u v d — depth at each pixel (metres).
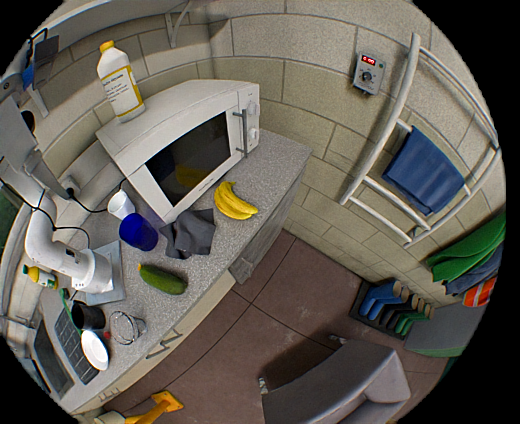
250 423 0.348
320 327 0.875
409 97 0.196
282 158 0.574
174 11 0.232
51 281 0.265
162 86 0.489
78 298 0.289
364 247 0.819
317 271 1.143
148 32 0.260
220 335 0.918
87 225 0.458
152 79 0.432
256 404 0.507
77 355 0.148
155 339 0.261
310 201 0.920
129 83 0.243
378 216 0.536
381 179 0.490
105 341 0.226
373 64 0.200
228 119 0.389
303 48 0.330
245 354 0.818
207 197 0.491
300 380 0.453
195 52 0.474
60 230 0.362
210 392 0.597
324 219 0.939
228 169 0.526
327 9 0.141
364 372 0.232
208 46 0.491
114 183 0.545
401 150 0.315
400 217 0.499
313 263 1.185
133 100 0.281
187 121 0.292
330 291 1.031
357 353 0.395
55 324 0.186
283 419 0.179
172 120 0.267
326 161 0.653
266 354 0.806
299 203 1.004
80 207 0.433
